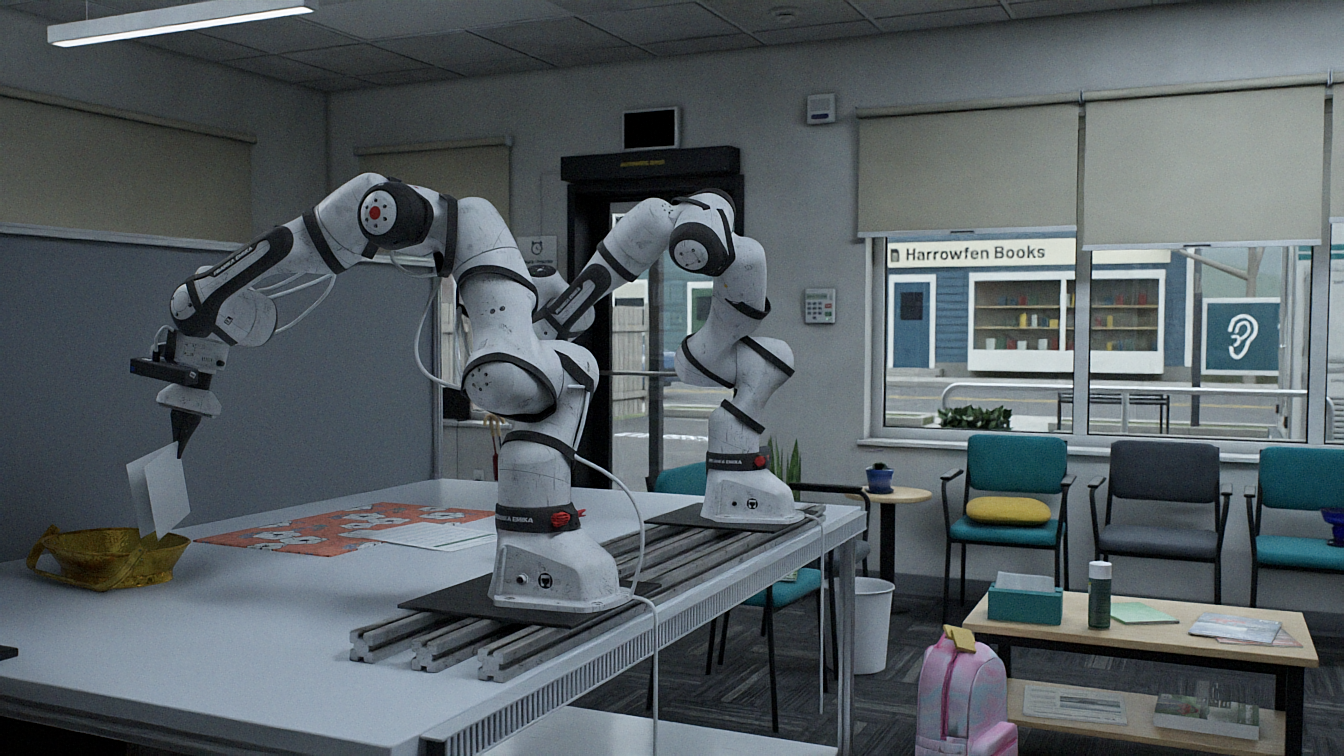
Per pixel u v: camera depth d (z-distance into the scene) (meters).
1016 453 5.403
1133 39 5.289
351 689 1.481
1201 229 5.177
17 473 2.290
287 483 2.964
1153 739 3.324
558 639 1.646
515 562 1.744
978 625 3.441
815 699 4.169
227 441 2.779
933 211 5.671
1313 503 4.903
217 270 1.919
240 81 6.607
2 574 2.158
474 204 1.810
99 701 1.464
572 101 6.517
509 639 1.568
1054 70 5.438
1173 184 5.217
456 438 6.944
